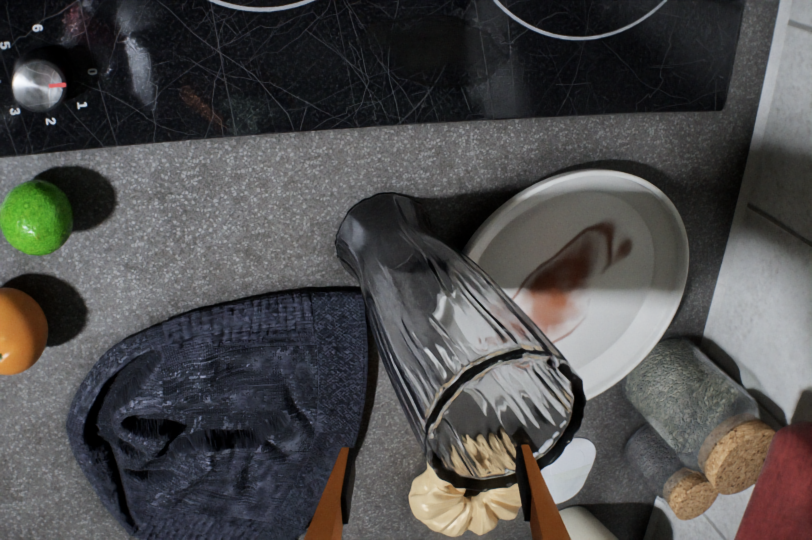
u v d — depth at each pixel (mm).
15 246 389
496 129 496
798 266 549
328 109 447
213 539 564
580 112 504
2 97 381
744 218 601
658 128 538
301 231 486
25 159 407
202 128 427
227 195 458
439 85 461
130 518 530
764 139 567
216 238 469
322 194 478
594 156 532
